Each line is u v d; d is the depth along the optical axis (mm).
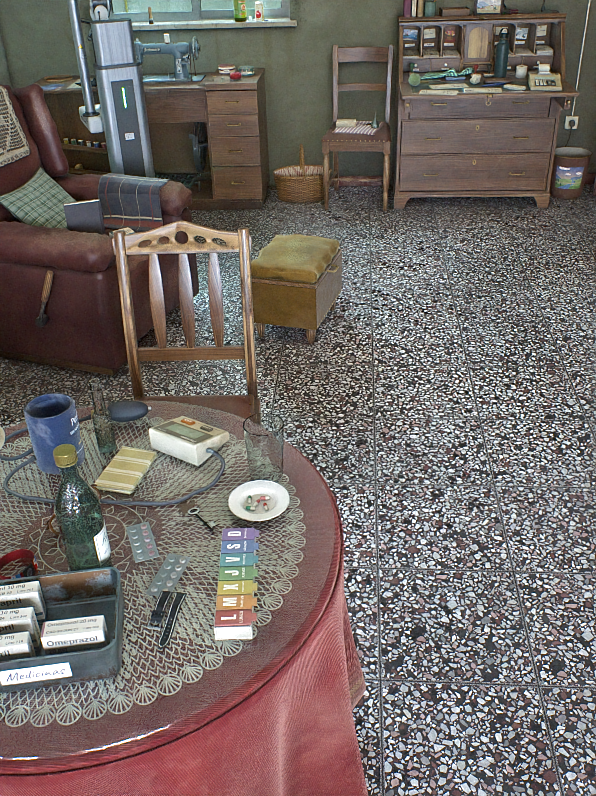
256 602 1256
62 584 1280
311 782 1497
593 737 1894
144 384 3323
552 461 2795
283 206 5123
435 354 3455
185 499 1517
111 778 1114
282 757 1391
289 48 4989
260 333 3625
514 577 2337
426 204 5067
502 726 1927
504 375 3290
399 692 2017
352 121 4877
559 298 3874
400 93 4639
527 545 2447
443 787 1802
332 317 3783
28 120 3595
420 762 1855
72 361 3370
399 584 2328
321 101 5148
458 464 2798
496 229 4666
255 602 1256
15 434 1719
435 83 4542
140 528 1455
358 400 3166
